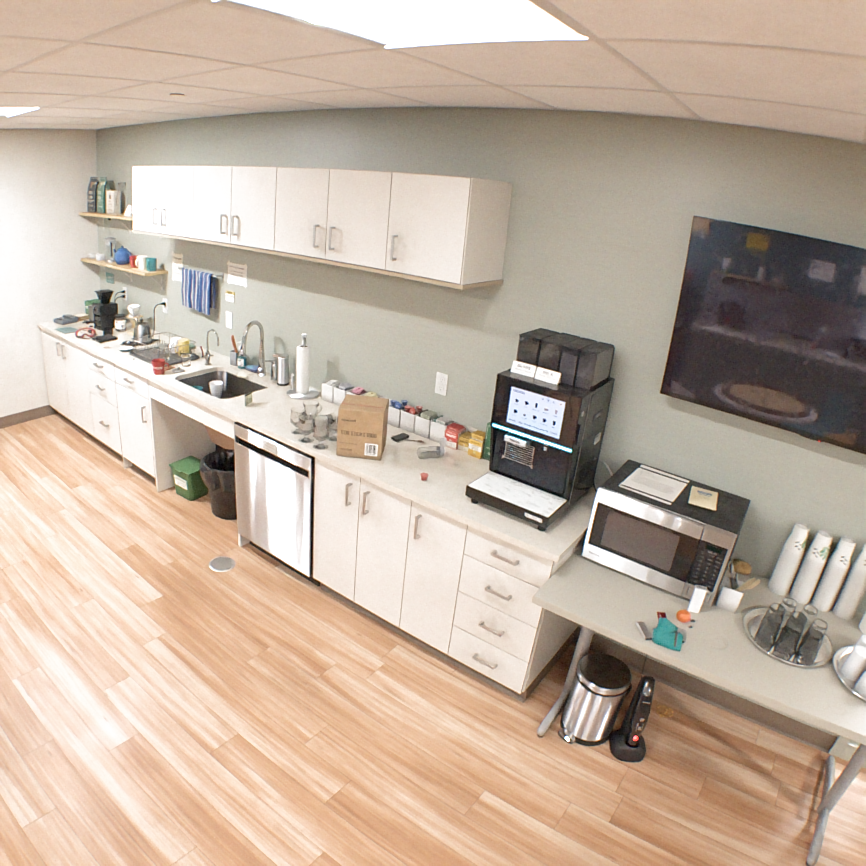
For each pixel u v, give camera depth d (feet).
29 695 7.703
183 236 12.075
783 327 6.638
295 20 4.226
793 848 6.074
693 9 2.964
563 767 7.517
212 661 8.935
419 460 9.633
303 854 6.133
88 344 14.229
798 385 6.677
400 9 3.860
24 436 15.550
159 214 12.454
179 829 6.217
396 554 9.204
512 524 8.012
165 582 10.603
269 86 7.835
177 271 14.456
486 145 8.795
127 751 7.148
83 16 3.879
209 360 13.275
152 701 8.022
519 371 8.203
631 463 8.363
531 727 8.184
